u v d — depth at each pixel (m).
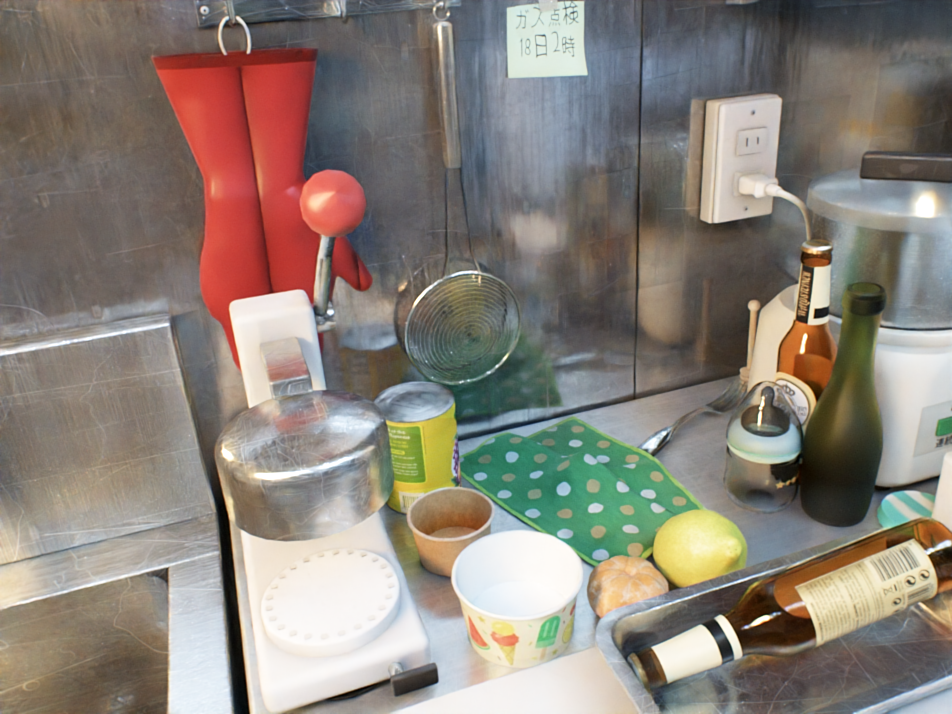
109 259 0.678
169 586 0.673
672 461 0.792
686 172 0.829
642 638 0.531
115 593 0.693
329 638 0.533
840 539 0.579
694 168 0.831
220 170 0.637
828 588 0.505
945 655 0.525
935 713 0.488
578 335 0.862
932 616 0.553
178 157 0.665
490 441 0.834
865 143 0.890
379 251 0.753
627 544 0.670
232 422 0.526
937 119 0.910
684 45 0.775
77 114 0.629
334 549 0.619
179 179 0.672
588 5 0.729
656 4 0.750
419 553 0.669
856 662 0.525
